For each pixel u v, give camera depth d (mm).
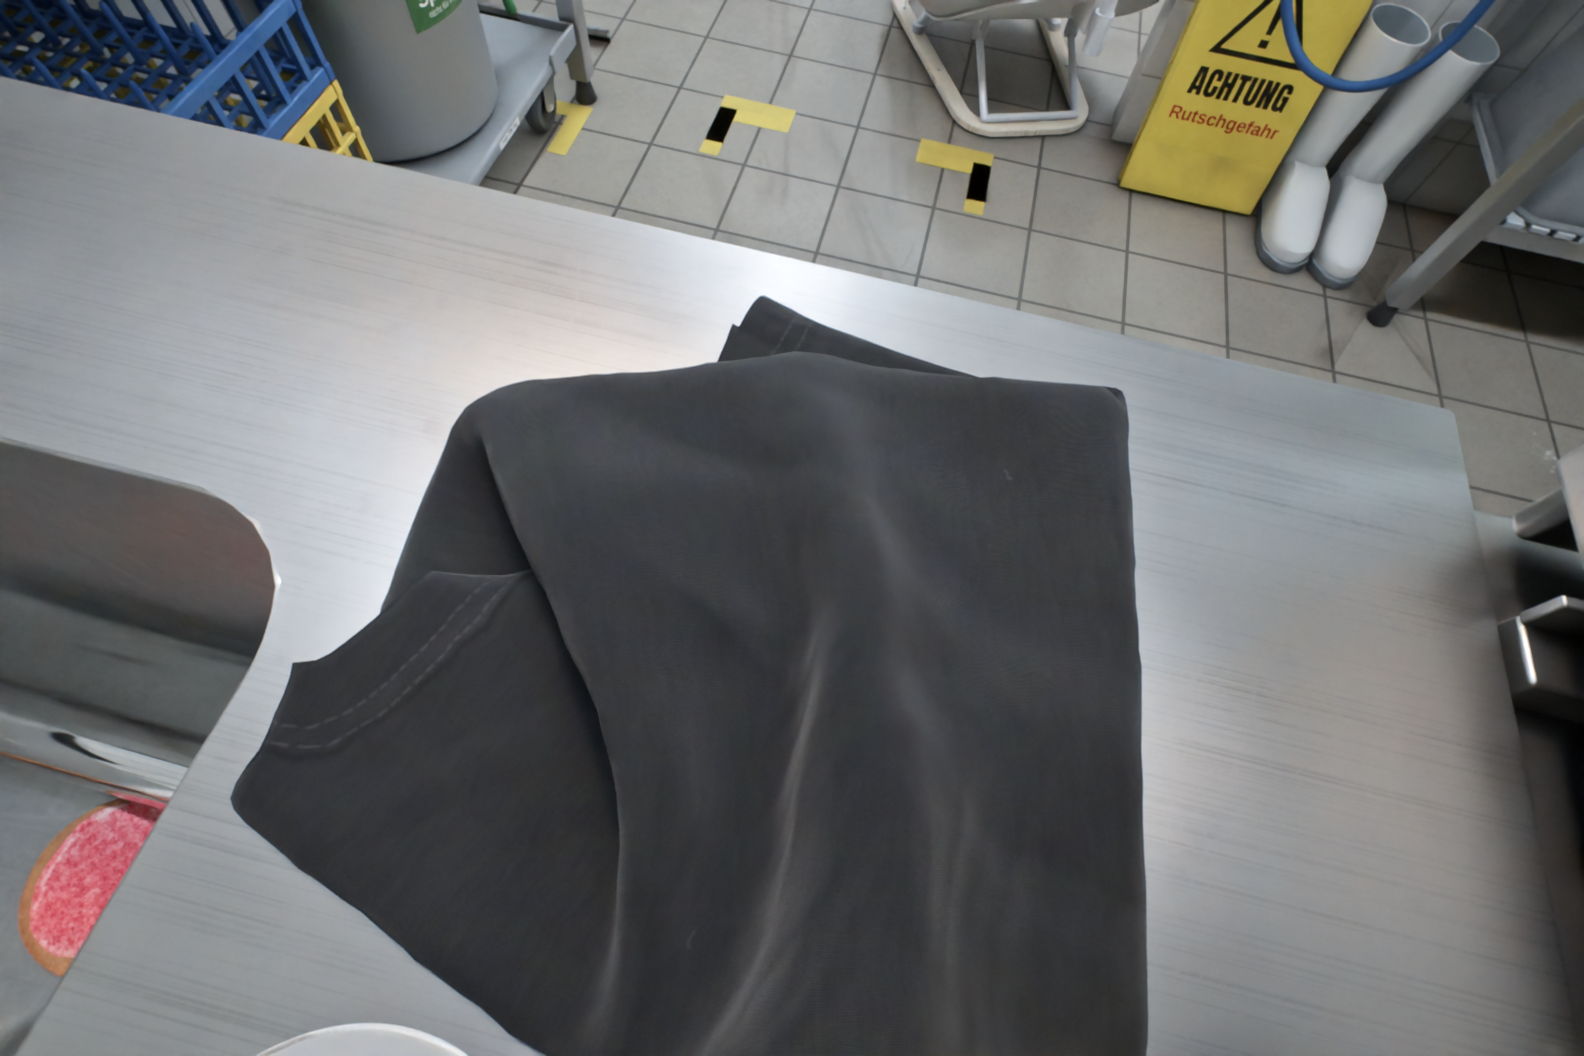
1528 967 196
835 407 236
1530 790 236
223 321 258
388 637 201
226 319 259
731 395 241
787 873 165
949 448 244
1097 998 168
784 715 196
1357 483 263
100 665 443
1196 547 246
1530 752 242
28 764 385
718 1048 151
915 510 232
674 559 203
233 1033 170
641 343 267
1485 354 1529
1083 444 238
